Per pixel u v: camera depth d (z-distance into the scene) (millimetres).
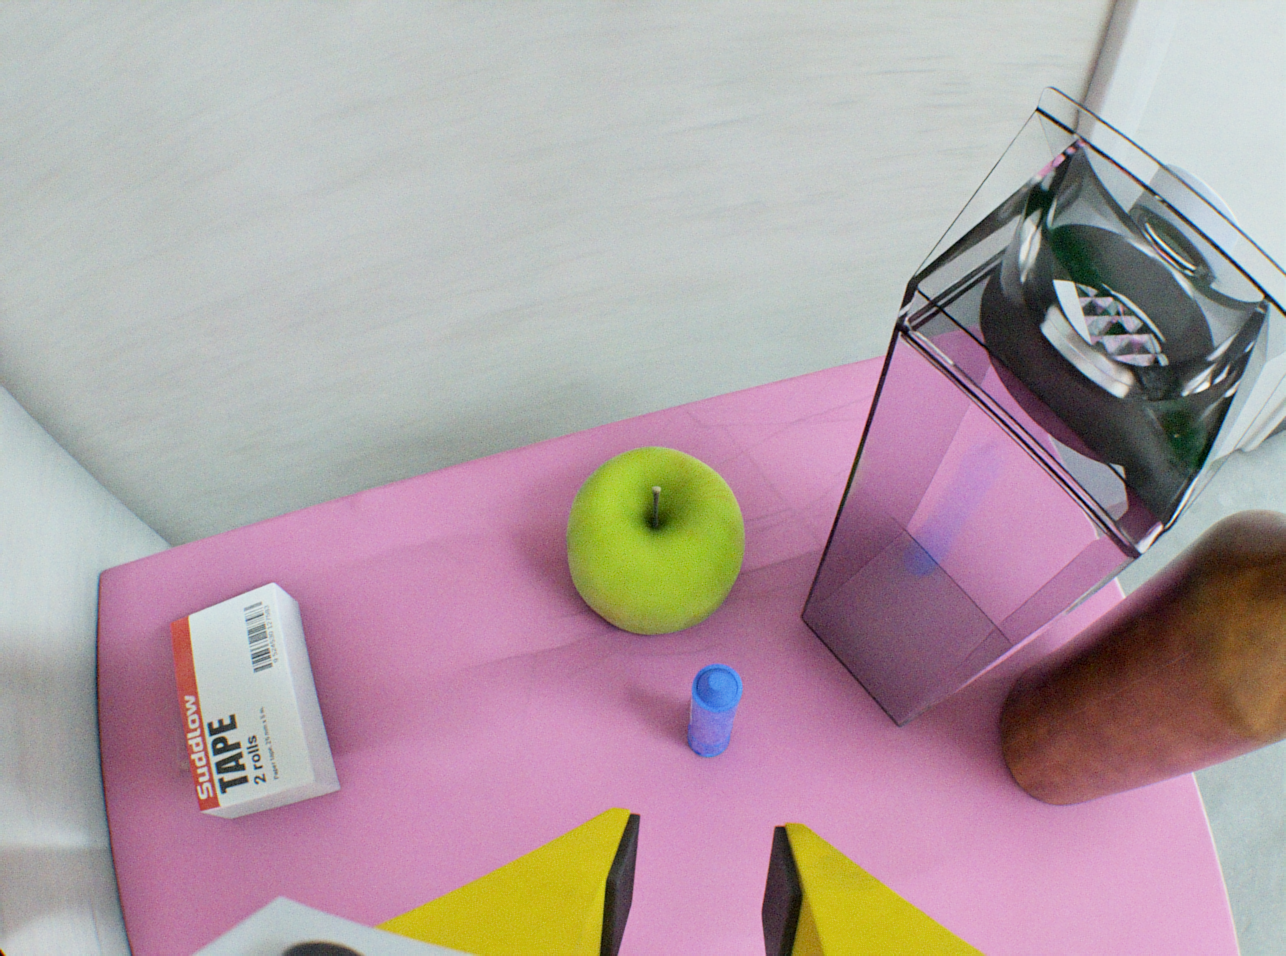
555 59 263
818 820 284
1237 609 148
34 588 278
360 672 321
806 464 370
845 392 391
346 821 285
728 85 296
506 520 359
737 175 345
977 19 283
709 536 279
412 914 71
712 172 339
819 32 279
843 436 378
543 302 384
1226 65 320
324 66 229
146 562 350
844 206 382
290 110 239
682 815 288
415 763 300
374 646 327
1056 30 292
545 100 279
